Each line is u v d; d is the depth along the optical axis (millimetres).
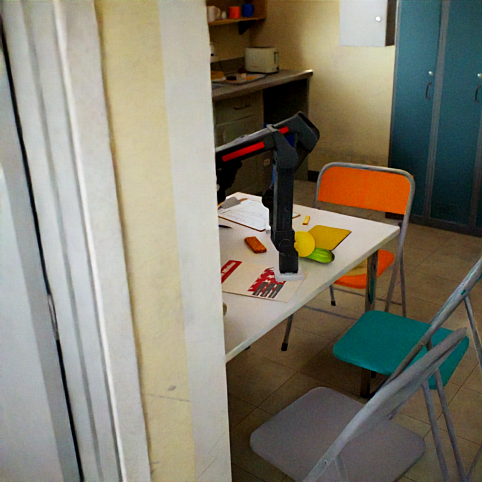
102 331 1047
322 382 2621
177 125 1085
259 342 2929
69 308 1052
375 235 2182
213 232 1234
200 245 1211
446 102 3782
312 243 1961
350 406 1793
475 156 3781
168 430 1263
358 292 3344
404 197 2639
